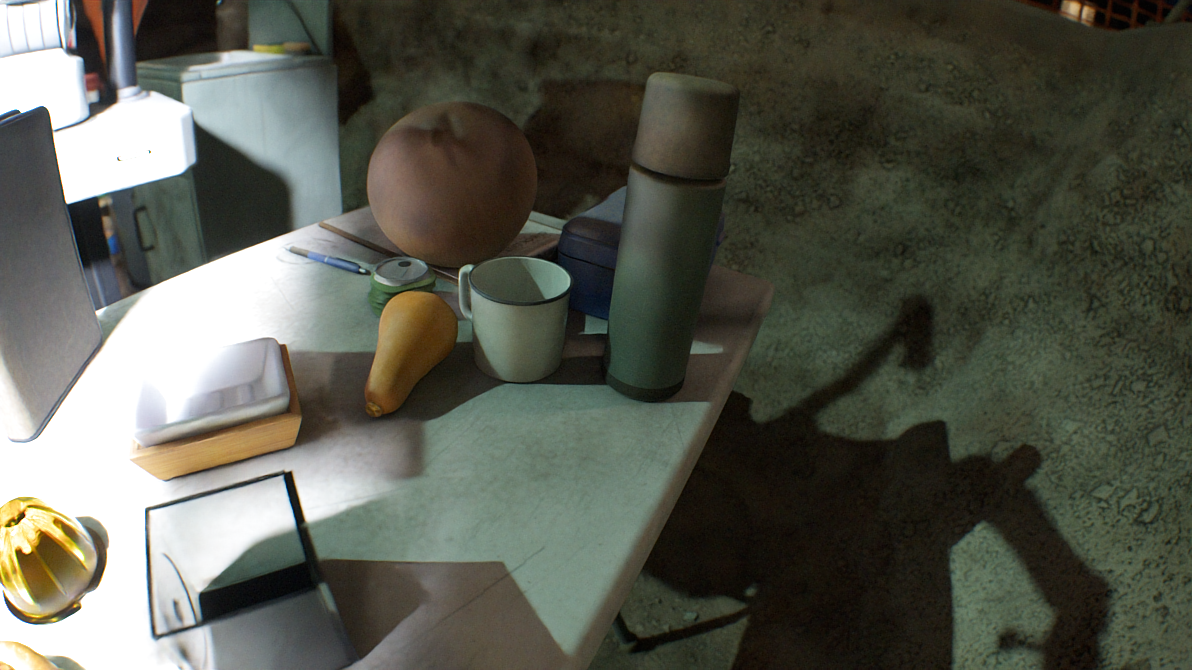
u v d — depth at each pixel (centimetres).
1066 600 51.0
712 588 110.1
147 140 56.3
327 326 49.2
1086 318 84.0
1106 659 39.8
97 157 51.0
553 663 25.5
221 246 112.1
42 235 29.9
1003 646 53.4
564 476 37.9
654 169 38.3
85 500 25.7
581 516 34.9
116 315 43.4
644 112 38.3
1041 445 76.3
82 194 50.7
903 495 97.9
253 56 123.8
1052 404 80.5
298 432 36.6
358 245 65.8
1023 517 68.8
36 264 29.2
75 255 34.8
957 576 71.3
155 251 122.9
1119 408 65.2
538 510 34.8
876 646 73.4
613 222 58.1
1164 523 45.2
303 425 37.3
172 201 108.2
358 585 27.2
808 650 84.6
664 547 118.6
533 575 30.3
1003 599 60.3
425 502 33.6
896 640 71.7
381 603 26.6
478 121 54.6
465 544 31.4
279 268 57.5
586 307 58.3
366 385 39.3
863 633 78.2
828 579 97.7
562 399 45.6
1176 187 66.6
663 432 43.8
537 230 77.1
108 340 39.9
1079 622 46.6
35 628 17.3
